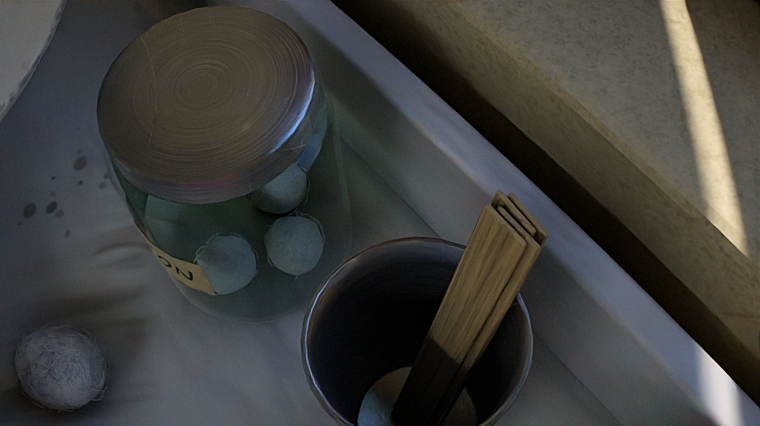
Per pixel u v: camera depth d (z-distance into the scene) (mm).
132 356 383
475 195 337
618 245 348
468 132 338
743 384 324
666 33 322
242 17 313
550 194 372
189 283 354
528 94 333
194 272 338
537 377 371
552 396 366
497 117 368
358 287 295
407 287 309
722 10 328
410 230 409
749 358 309
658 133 299
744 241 277
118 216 419
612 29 323
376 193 419
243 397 373
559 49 319
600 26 324
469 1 333
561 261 310
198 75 301
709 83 309
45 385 355
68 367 353
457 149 335
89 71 468
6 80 349
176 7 487
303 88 295
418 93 348
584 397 365
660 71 313
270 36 308
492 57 338
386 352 358
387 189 420
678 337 293
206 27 312
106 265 406
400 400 347
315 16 372
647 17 326
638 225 324
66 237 415
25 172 436
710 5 329
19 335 391
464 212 358
